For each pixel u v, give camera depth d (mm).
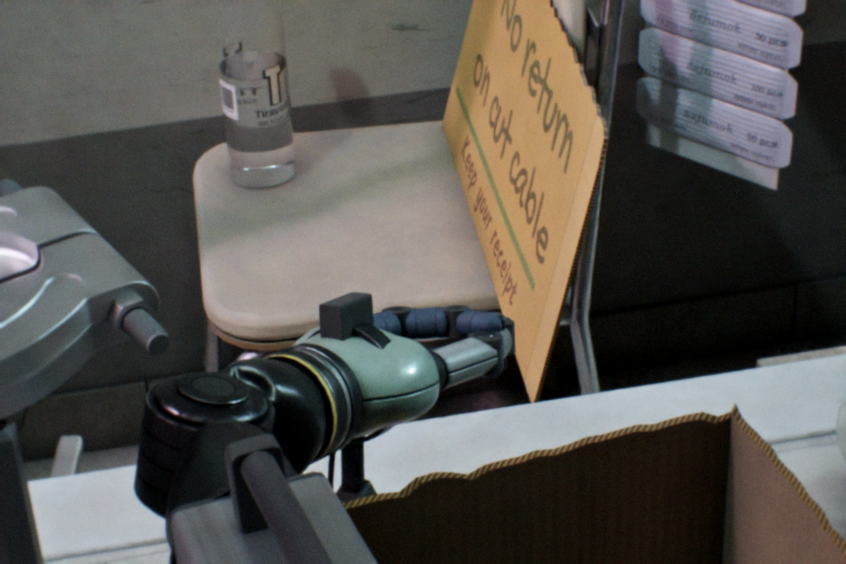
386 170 2192
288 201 2142
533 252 1856
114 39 2226
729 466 976
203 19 2235
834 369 1286
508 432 1242
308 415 926
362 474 1022
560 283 1762
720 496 987
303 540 696
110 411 2500
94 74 2245
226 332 1977
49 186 2313
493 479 934
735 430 958
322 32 2276
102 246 829
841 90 2471
